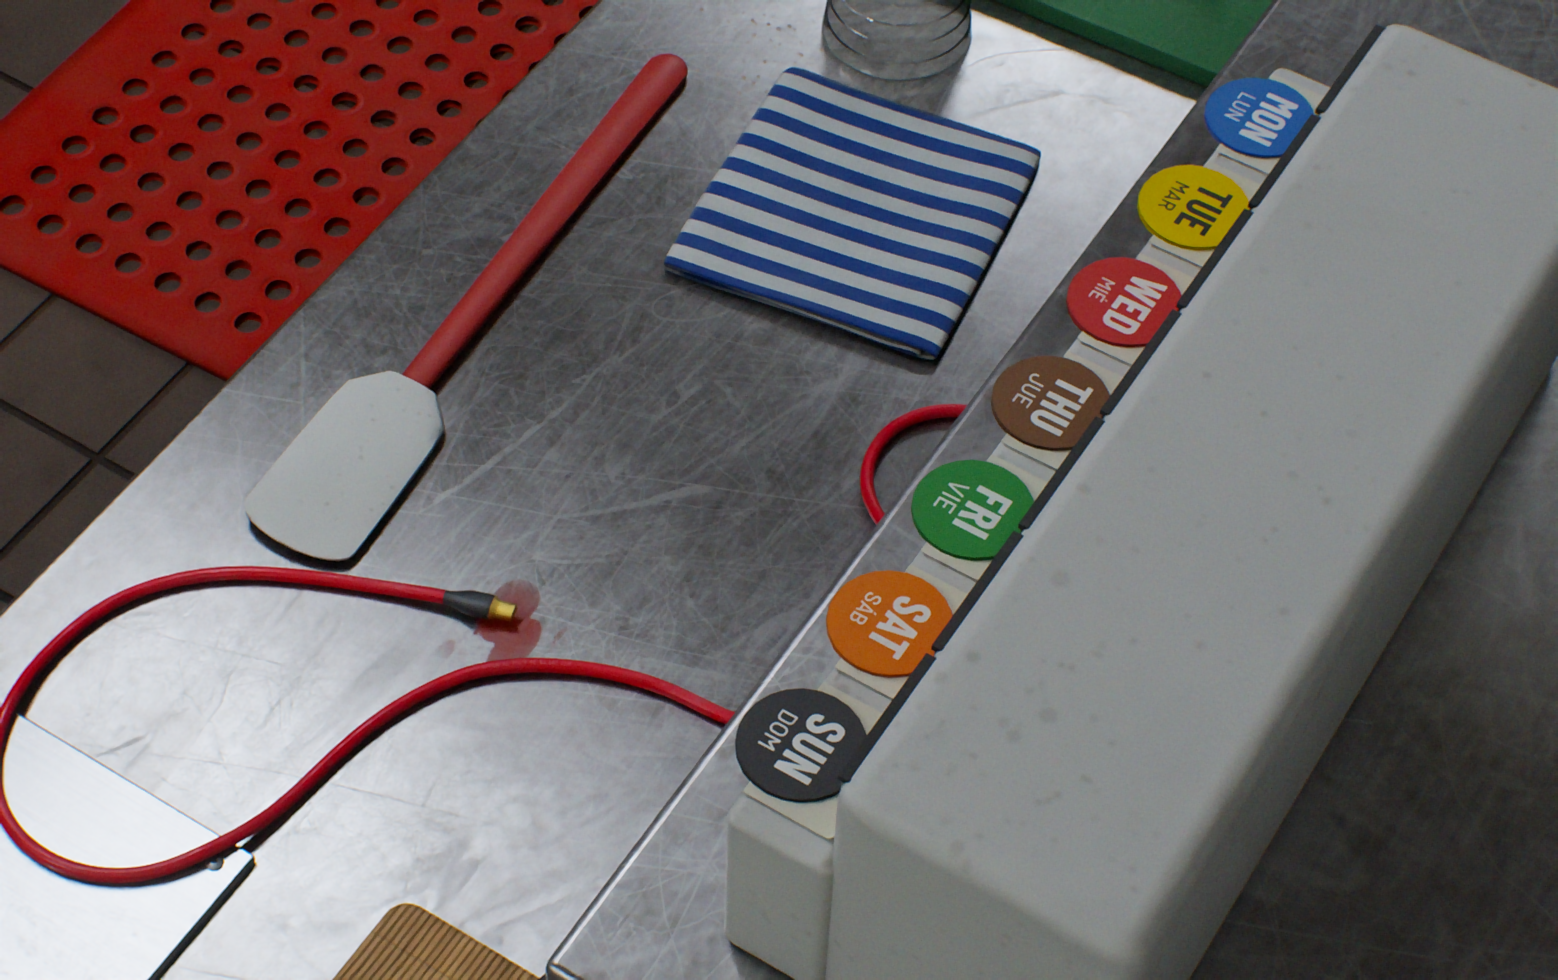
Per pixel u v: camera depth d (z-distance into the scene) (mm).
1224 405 541
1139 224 677
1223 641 507
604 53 1431
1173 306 592
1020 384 578
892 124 1396
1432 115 592
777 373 1302
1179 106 1416
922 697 499
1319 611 512
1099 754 492
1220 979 552
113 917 1115
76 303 2519
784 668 595
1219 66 1417
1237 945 557
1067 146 1397
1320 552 520
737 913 541
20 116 2652
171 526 1240
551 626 1212
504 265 1327
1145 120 1410
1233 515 525
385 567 1229
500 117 1401
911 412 1281
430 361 1289
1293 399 543
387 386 1277
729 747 583
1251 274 563
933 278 1331
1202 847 483
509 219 1358
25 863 1129
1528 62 715
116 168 2629
